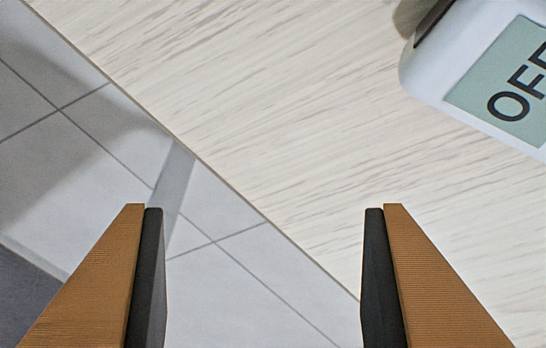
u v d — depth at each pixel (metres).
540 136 0.314
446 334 0.107
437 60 0.303
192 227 1.680
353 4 0.319
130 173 1.617
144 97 0.364
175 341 1.923
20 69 1.503
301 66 0.341
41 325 0.108
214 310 1.829
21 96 1.542
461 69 0.303
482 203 0.369
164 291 0.132
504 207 0.369
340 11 0.322
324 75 0.342
